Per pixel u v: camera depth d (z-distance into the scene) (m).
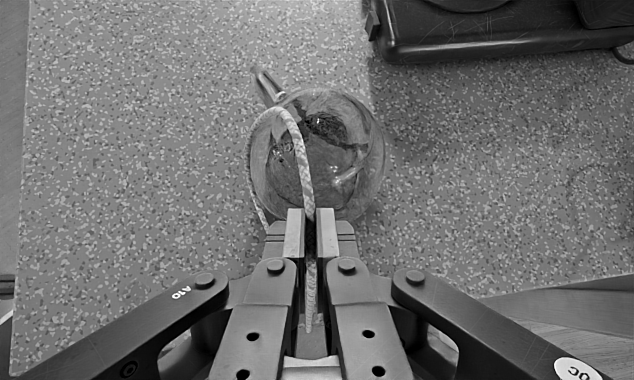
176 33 0.312
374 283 0.105
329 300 0.093
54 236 0.264
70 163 0.278
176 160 0.285
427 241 0.287
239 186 0.285
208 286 0.094
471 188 0.301
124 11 0.313
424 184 0.298
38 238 0.263
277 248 0.121
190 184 0.282
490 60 0.333
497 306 0.786
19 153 1.171
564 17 0.308
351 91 0.313
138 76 0.300
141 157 0.283
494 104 0.322
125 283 0.260
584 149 0.319
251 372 0.065
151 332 0.079
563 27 0.306
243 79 0.307
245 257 0.272
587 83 0.336
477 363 0.081
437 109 0.316
